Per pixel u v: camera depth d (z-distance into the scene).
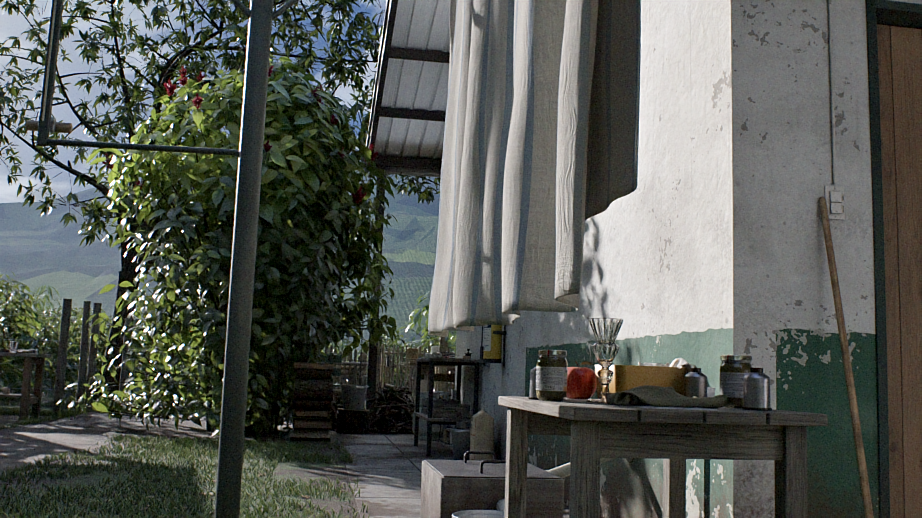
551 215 1.231
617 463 3.909
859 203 3.018
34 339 11.632
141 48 16.394
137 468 5.524
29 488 4.479
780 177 2.982
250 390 8.553
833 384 2.918
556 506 3.174
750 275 2.920
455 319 1.764
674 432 1.456
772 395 2.879
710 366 3.038
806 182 2.995
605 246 4.253
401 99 9.399
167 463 5.868
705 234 3.139
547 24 1.268
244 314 2.211
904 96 3.223
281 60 9.612
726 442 1.468
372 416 9.682
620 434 1.441
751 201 2.954
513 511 1.885
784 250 2.951
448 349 15.220
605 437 1.437
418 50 8.477
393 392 10.035
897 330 3.099
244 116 2.280
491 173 1.573
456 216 2.007
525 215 1.251
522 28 1.322
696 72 3.293
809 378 2.908
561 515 3.174
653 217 3.649
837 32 3.088
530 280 1.230
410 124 9.911
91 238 14.541
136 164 8.211
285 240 7.906
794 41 3.056
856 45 3.094
